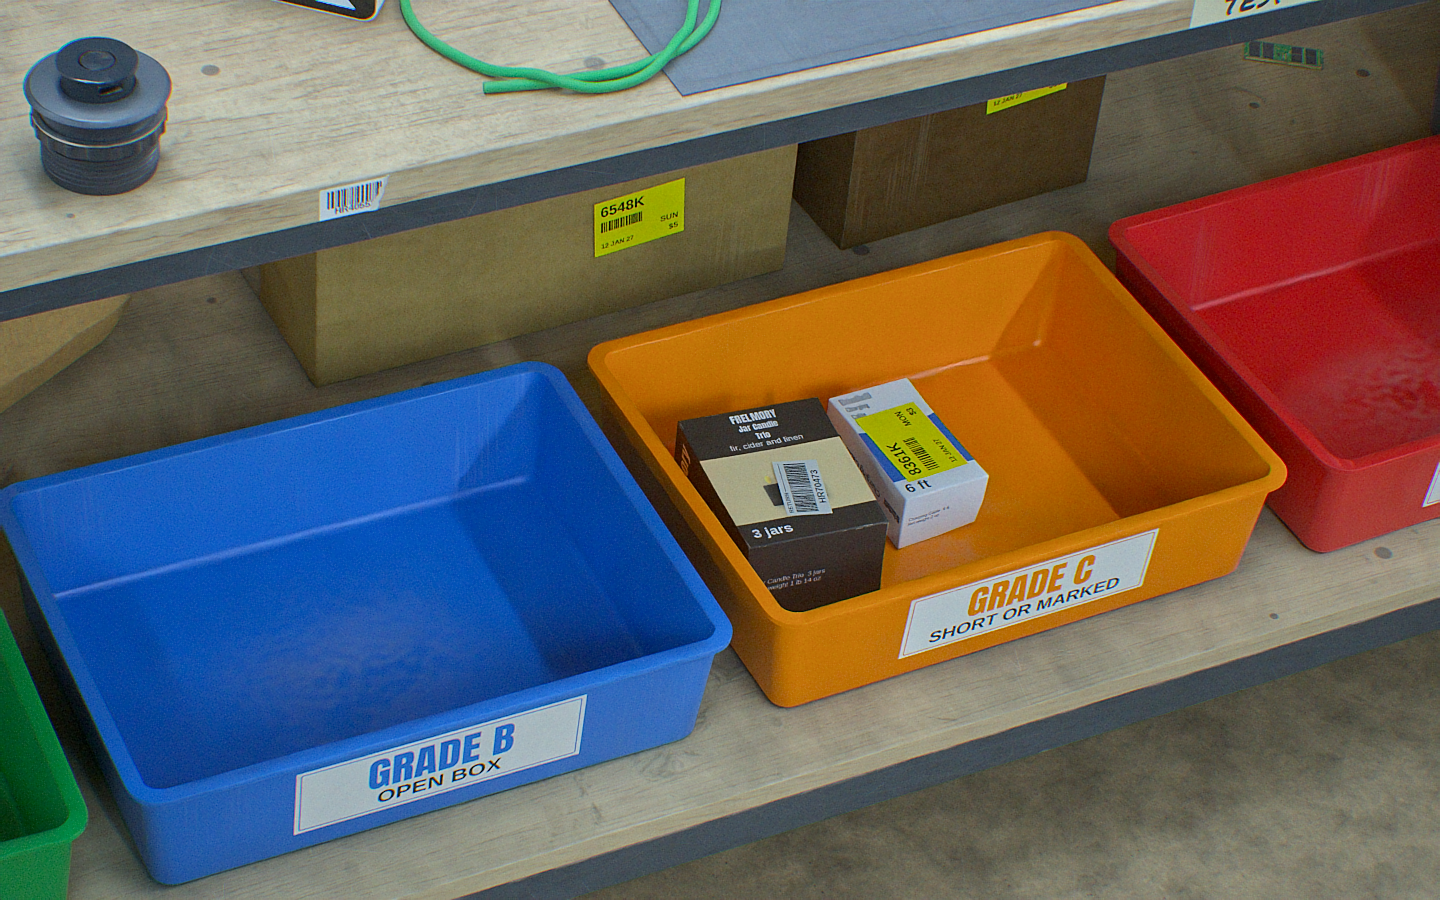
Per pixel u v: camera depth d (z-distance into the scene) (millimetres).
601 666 2352
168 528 2368
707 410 2536
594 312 2643
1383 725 2721
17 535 2263
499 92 1789
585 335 2630
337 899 2178
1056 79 1981
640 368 2481
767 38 1845
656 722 2277
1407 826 2639
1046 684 2380
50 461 2471
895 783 2349
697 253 2655
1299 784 2664
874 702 2353
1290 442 2477
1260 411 2502
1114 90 2942
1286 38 3026
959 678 2377
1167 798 2641
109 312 2538
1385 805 2654
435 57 1809
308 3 1830
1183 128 2907
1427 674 2770
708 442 2417
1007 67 1884
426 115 1769
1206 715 2714
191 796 2101
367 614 2372
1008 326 2634
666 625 2320
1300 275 2749
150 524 2359
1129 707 2419
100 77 1664
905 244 2751
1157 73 2967
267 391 2550
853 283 2543
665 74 1814
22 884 2091
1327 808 2647
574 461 2414
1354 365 2673
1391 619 2499
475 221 2525
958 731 2344
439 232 2515
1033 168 2791
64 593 2358
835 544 2365
